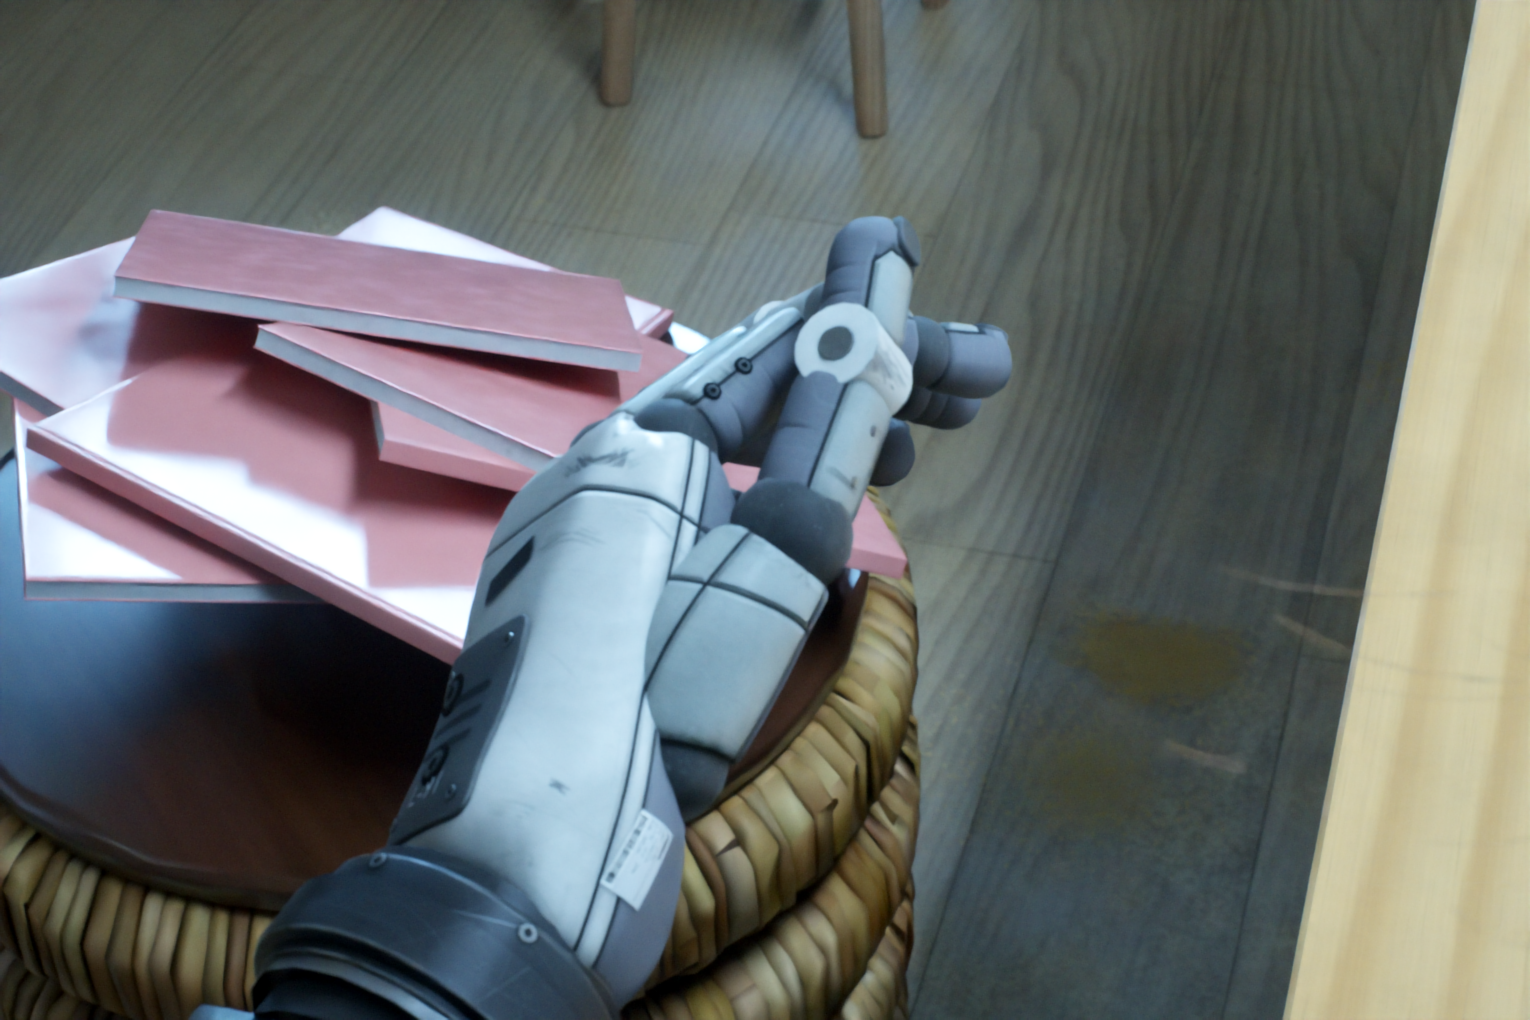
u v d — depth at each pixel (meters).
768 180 2.428
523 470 1.164
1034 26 2.621
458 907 0.468
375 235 1.454
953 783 1.853
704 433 0.515
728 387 0.520
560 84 2.562
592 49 2.610
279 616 1.282
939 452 2.127
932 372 0.552
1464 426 0.712
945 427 0.582
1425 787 0.613
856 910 1.300
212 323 1.305
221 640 1.270
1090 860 1.796
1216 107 2.501
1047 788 1.847
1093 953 1.735
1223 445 2.124
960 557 2.031
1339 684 1.917
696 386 0.518
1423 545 0.676
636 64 2.586
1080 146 2.457
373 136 2.501
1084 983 1.716
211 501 1.159
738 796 1.213
